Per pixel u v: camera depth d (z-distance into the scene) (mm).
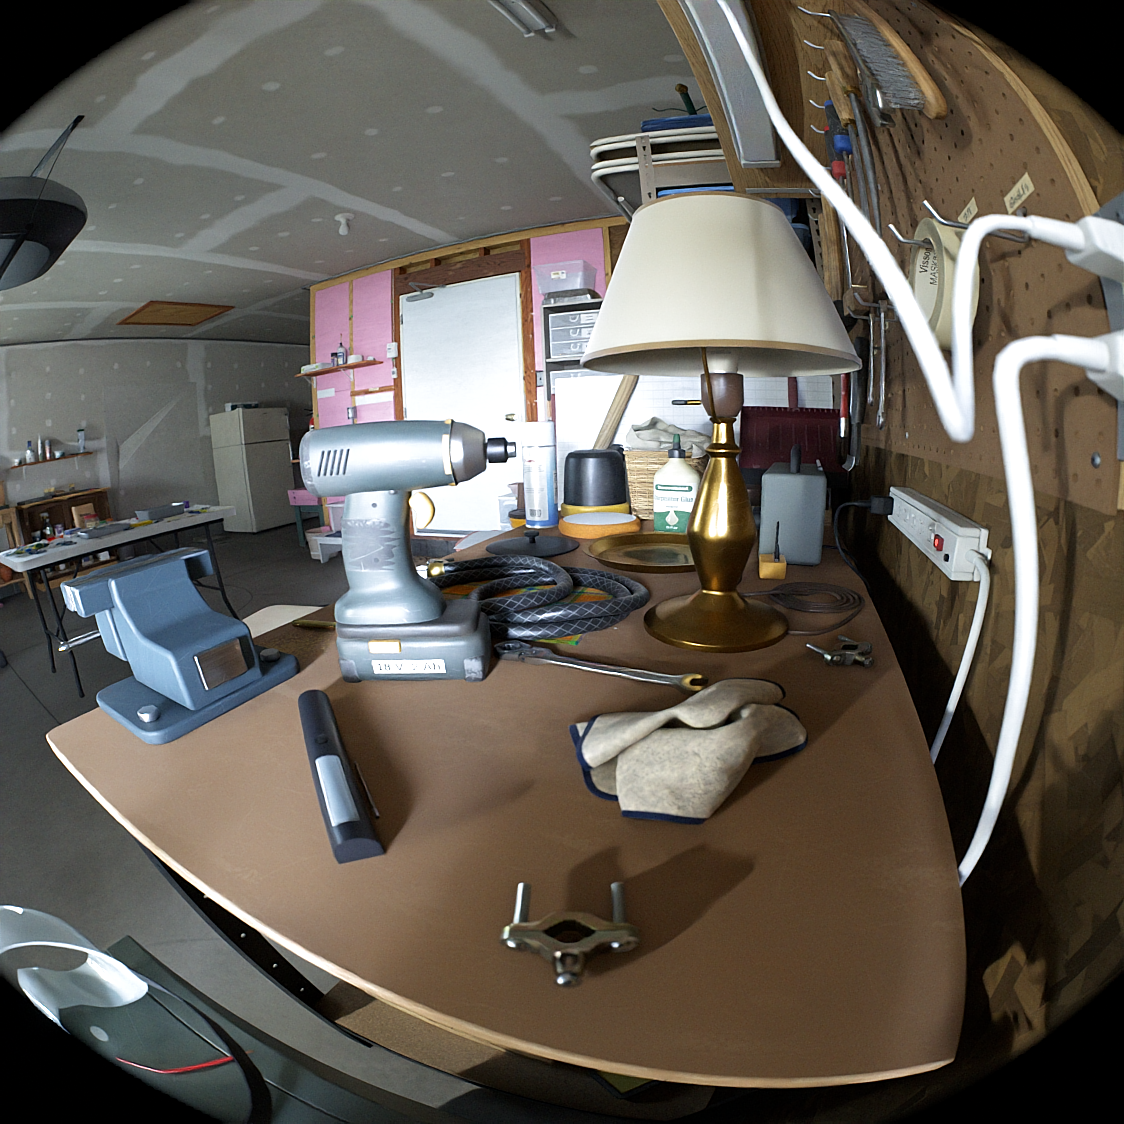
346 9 594
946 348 286
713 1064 97
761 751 299
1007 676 283
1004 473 276
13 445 3001
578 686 411
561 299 2794
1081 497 177
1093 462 161
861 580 644
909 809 227
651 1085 341
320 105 1194
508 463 3556
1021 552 126
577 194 2414
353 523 396
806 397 1168
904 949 134
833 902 174
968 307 107
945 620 443
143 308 3160
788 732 301
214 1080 66
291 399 6257
